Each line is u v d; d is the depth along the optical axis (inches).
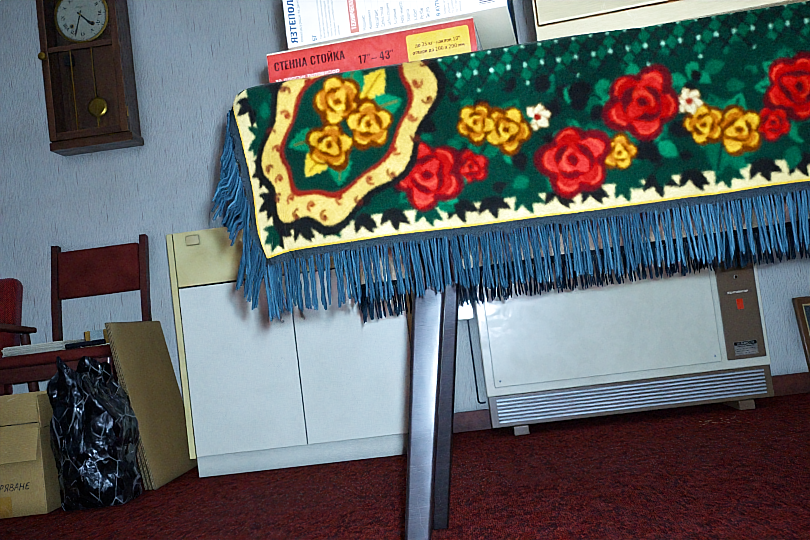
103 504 94.51
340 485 90.37
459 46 42.20
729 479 71.62
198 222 123.55
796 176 38.76
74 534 82.16
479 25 43.66
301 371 104.74
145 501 95.18
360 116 41.52
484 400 119.30
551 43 40.53
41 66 126.45
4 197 125.88
